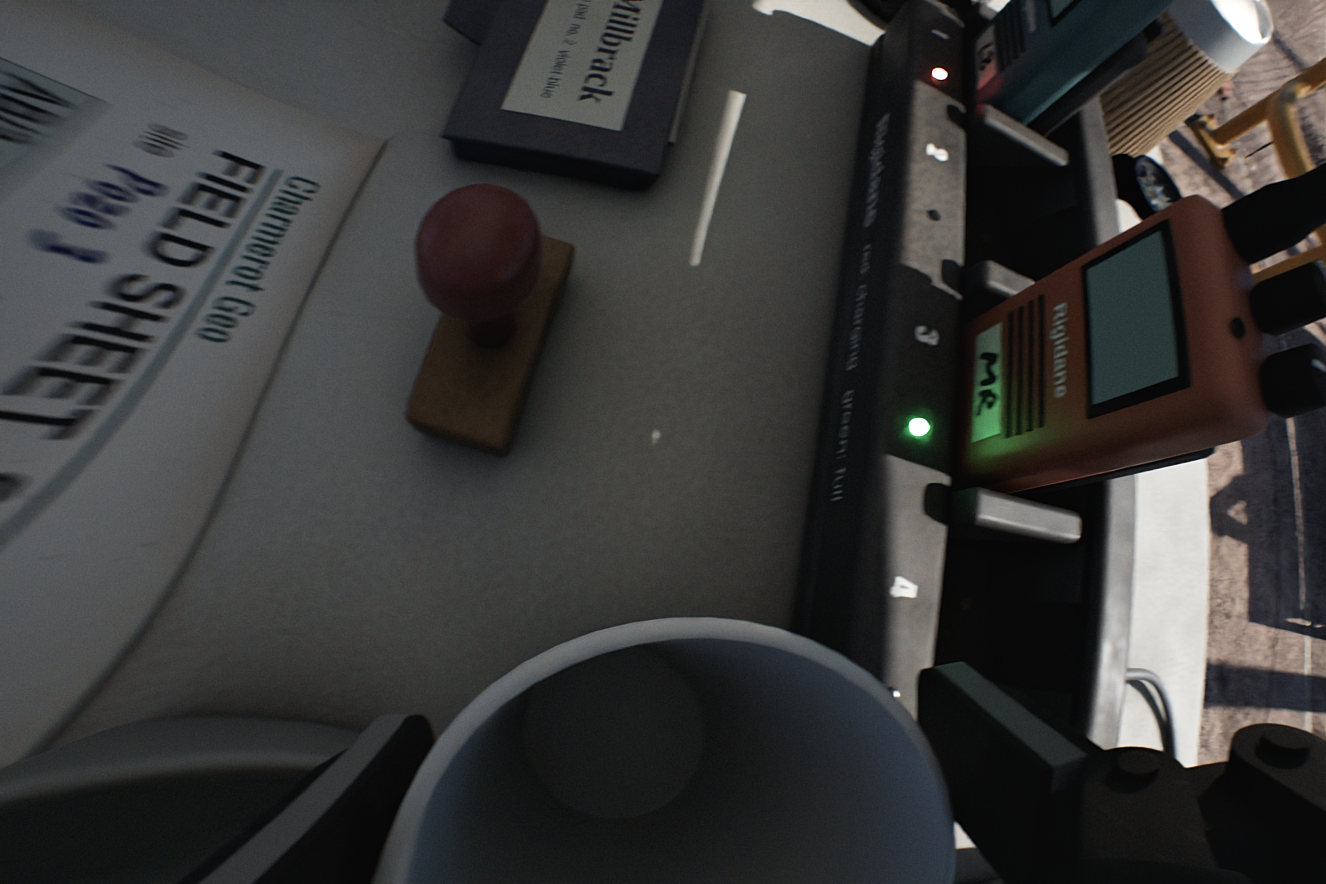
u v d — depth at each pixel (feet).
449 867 0.233
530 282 0.393
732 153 0.712
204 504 0.416
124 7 0.471
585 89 0.593
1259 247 0.350
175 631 0.398
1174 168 6.025
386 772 0.204
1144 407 0.390
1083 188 0.686
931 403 0.570
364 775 0.191
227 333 0.443
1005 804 0.226
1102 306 0.442
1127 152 0.963
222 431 0.430
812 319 0.712
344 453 0.478
